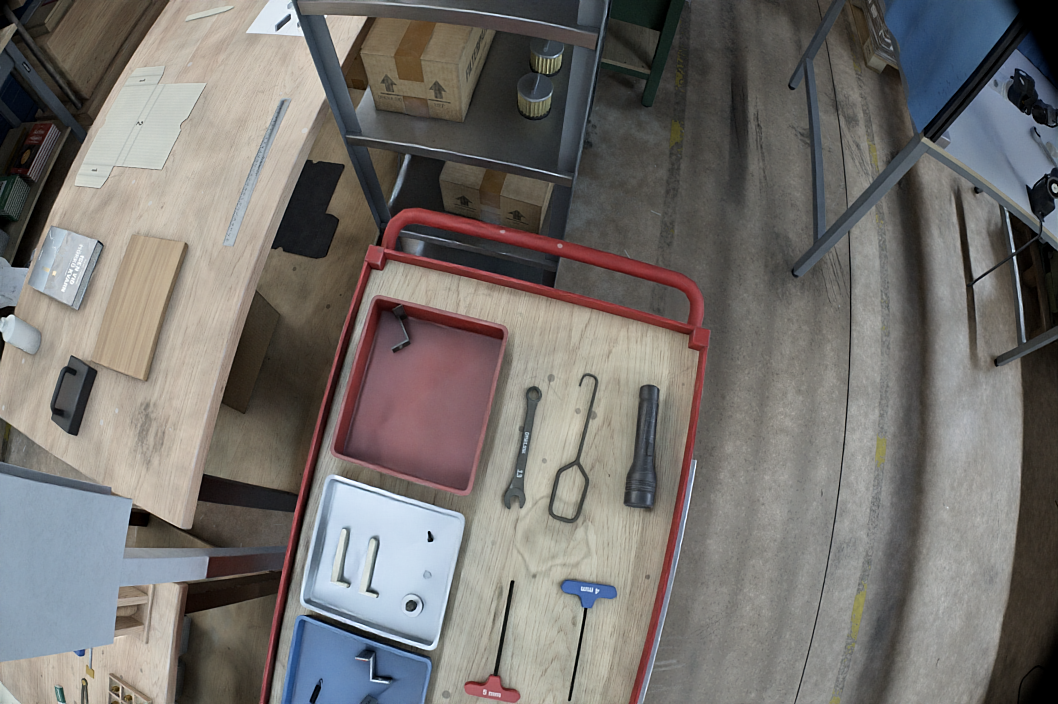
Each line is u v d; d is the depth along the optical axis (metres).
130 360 0.840
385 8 0.658
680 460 0.807
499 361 0.789
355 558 0.766
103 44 1.898
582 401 0.827
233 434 1.508
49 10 1.464
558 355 0.844
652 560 0.772
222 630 1.403
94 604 0.500
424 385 0.827
